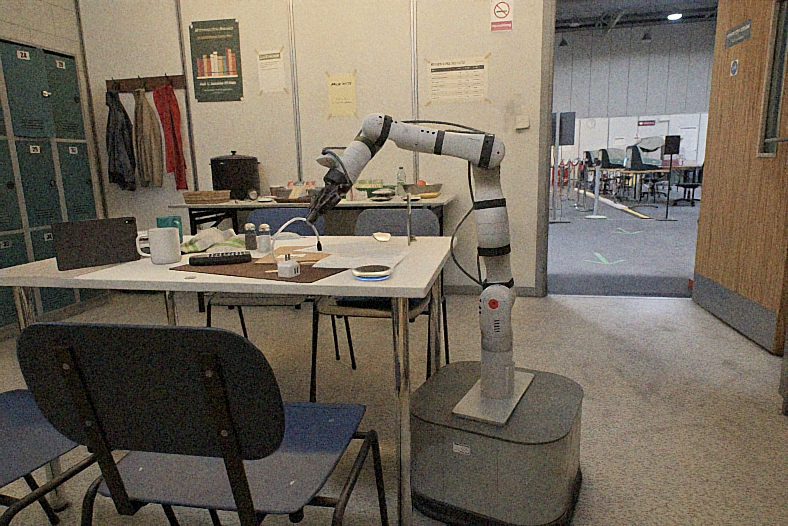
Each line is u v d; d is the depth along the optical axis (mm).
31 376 745
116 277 1258
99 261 1409
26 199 3177
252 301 2113
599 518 1416
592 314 3269
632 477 1593
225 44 3856
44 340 710
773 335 2515
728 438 1797
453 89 3571
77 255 1370
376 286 1096
